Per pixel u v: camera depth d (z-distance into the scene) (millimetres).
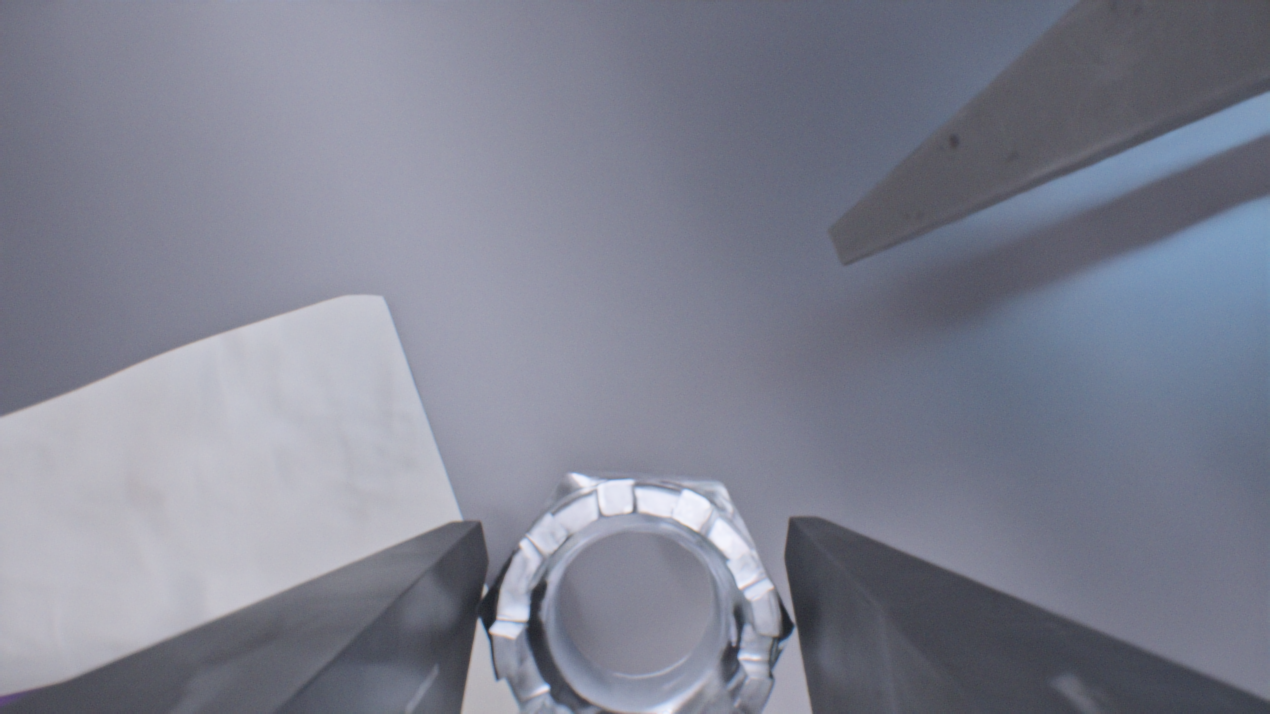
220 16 248
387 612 92
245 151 242
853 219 106
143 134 239
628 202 251
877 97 266
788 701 231
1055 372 257
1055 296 261
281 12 250
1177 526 252
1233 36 70
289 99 246
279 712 65
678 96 259
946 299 257
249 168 241
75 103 239
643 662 229
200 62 245
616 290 246
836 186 259
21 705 66
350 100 248
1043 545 247
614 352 243
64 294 229
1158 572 249
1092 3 77
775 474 242
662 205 252
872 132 264
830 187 259
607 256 248
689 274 249
